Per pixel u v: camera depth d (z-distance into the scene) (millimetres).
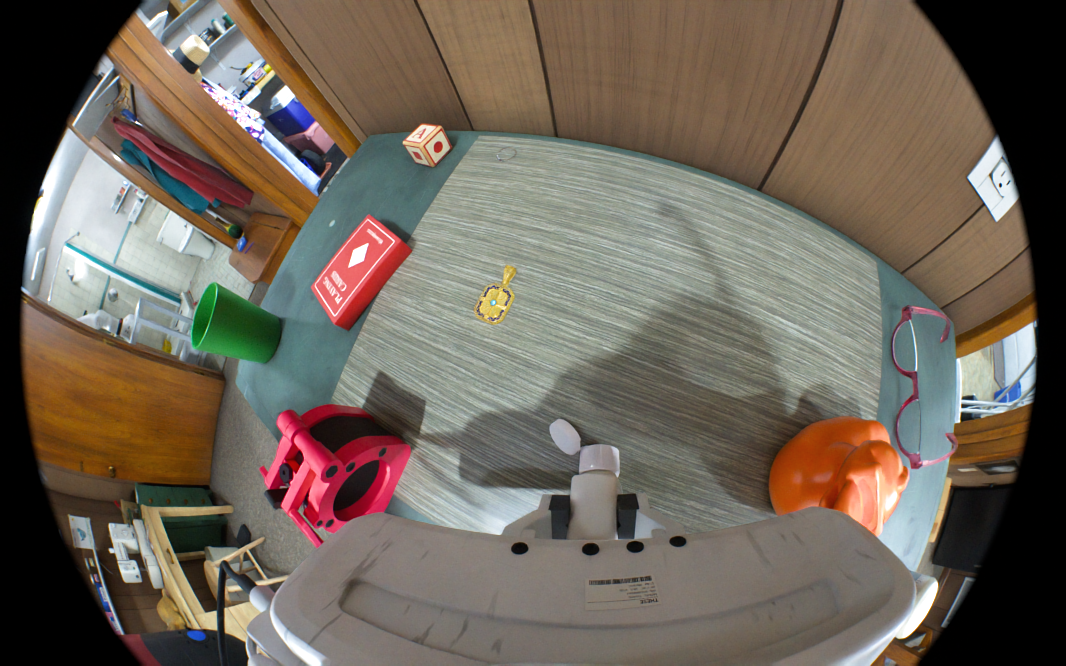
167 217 1554
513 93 222
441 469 186
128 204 999
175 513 703
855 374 140
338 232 281
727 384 165
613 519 117
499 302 211
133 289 1385
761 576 50
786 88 107
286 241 1022
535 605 60
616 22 126
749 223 192
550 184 236
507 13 141
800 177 161
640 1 104
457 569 75
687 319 183
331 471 123
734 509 141
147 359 816
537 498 170
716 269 188
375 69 219
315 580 58
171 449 963
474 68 203
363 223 246
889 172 91
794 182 169
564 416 181
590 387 183
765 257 182
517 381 194
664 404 171
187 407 1129
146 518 444
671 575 63
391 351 220
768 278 177
